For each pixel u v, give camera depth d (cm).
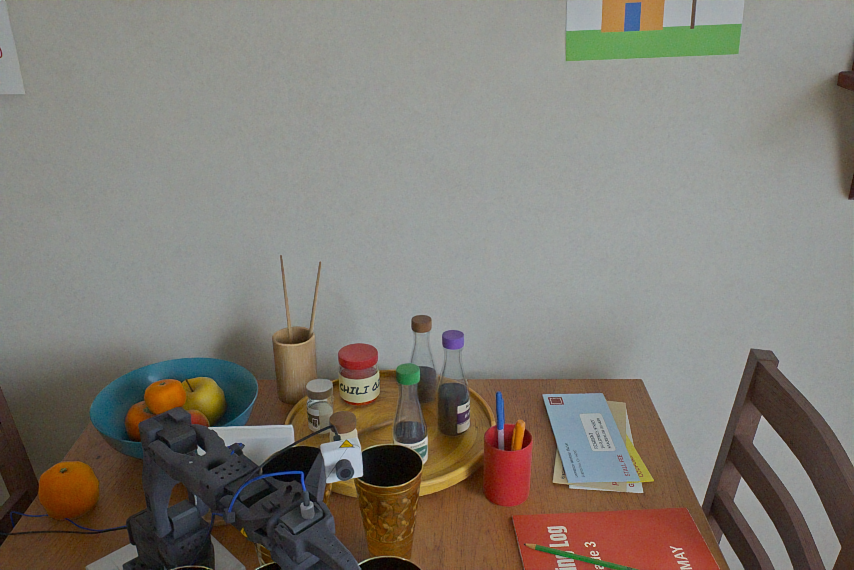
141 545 95.9
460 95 132.0
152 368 132.2
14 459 128.8
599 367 152.2
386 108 132.9
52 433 159.3
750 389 121.8
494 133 134.4
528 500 112.9
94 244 143.1
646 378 153.1
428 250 143.0
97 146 135.9
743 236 141.4
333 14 127.0
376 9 126.7
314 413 120.4
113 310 148.3
